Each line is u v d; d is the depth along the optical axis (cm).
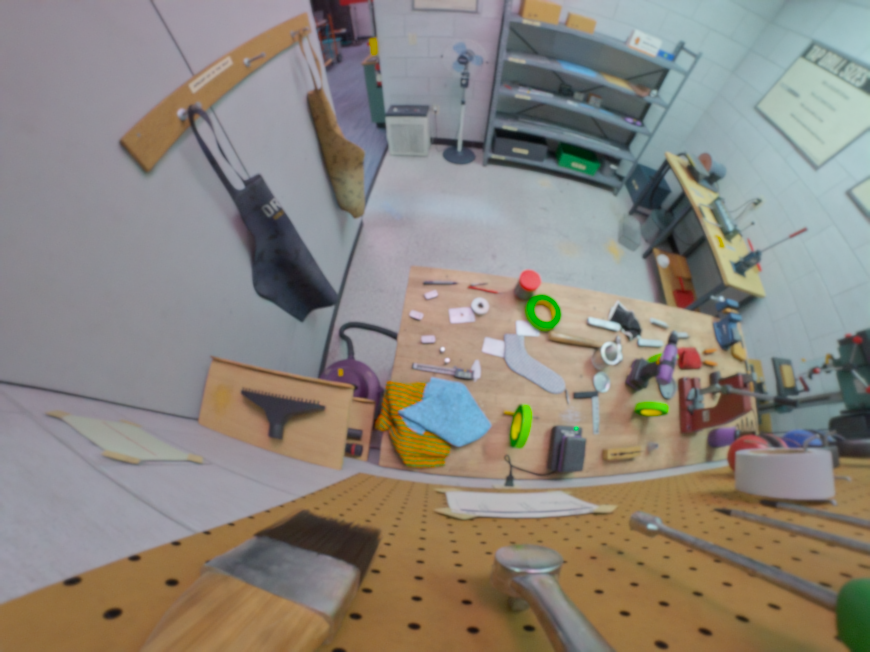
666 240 230.9
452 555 16.5
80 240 28.5
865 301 54.6
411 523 23.6
